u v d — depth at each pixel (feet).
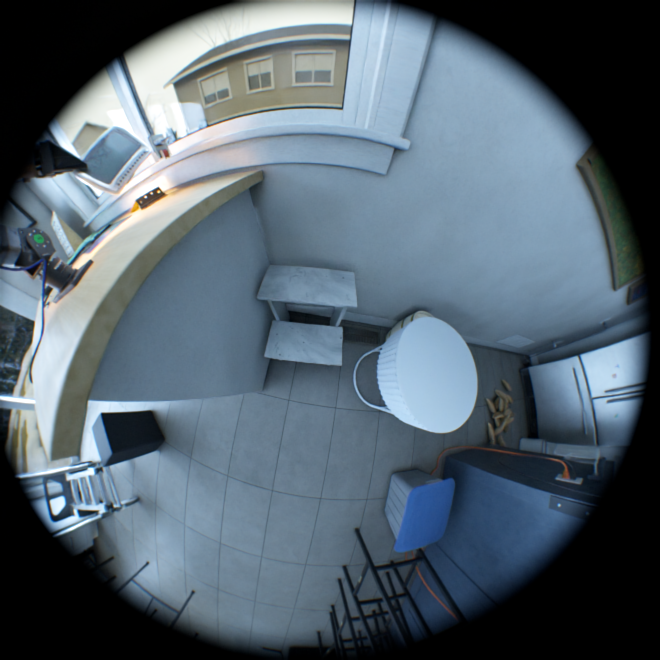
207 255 0.843
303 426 2.334
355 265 1.857
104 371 0.266
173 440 1.865
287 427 2.309
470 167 0.457
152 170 0.562
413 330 1.463
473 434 2.050
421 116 0.314
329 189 1.020
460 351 1.359
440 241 1.175
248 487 1.690
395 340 1.519
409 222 1.122
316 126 0.494
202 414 2.241
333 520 1.441
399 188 0.862
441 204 0.840
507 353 3.079
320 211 1.243
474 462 1.334
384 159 0.666
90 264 0.315
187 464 1.693
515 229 0.611
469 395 1.108
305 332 2.319
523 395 2.286
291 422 2.356
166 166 0.588
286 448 2.126
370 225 1.281
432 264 1.486
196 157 0.647
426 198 0.852
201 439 2.004
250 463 1.928
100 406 1.627
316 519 1.454
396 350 1.366
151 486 1.186
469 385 1.162
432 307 2.287
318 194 1.079
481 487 0.869
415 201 0.915
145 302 0.468
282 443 2.165
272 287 1.692
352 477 1.887
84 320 0.166
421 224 1.094
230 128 0.652
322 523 1.407
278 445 2.142
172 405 2.208
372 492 1.715
